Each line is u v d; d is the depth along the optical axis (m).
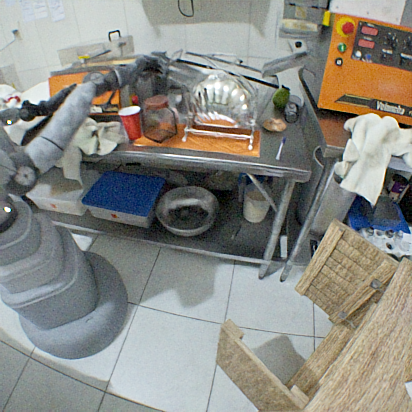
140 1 1.021
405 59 0.575
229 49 1.119
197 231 1.169
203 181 1.582
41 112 0.809
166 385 0.909
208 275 1.312
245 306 1.172
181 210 1.394
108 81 0.565
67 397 0.846
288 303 1.167
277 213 0.921
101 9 1.072
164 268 1.352
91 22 1.129
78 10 1.087
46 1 1.060
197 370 0.956
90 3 1.053
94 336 0.937
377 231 1.006
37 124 1.055
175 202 1.396
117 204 1.251
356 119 0.683
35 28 1.184
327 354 0.913
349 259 0.814
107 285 1.080
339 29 0.591
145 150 0.828
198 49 1.152
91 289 0.976
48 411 0.792
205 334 1.077
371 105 0.718
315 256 0.934
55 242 0.833
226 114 0.753
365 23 0.554
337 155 0.654
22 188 0.439
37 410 0.788
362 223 1.082
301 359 0.958
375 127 0.588
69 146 0.854
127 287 1.266
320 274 0.978
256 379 0.563
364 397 0.397
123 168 1.724
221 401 0.856
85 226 1.328
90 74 0.539
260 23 0.996
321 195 0.803
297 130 0.913
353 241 0.768
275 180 1.622
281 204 0.879
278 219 0.932
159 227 1.311
